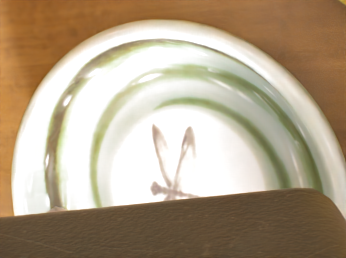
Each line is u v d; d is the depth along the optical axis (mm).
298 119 187
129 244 54
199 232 55
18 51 242
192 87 208
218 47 189
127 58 208
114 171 224
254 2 208
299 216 56
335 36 201
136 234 56
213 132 209
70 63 207
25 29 239
